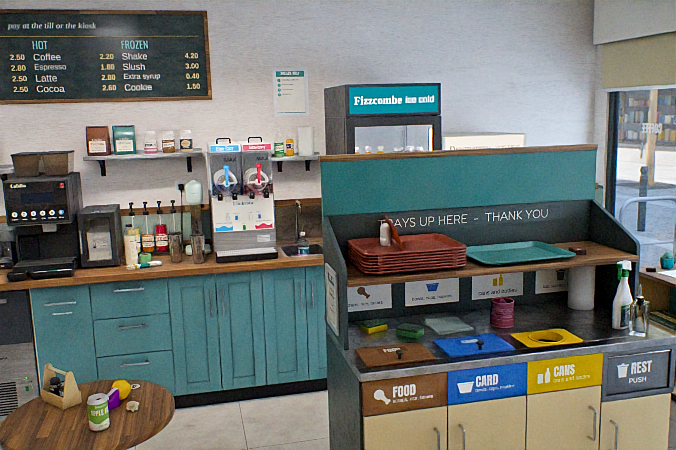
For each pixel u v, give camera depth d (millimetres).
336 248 2470
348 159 2641
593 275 2806
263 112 4509
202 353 3998
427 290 2809
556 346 2409
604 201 5058
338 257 2422
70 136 4254
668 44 4214
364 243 2667
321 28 4508
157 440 3664
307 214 4690
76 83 4198
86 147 4287
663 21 4168
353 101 3965
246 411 3990
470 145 4225
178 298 3903
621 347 2428
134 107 4314
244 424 3824
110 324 3837
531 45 4877
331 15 4509
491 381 2325
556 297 2963
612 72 4783
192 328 3959
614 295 2806
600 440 2474
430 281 2806
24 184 3725
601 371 2425
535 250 2770
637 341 2441
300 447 3544
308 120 4589
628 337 2481
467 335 2551
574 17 4919
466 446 2345
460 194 2777
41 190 3750
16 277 3671
